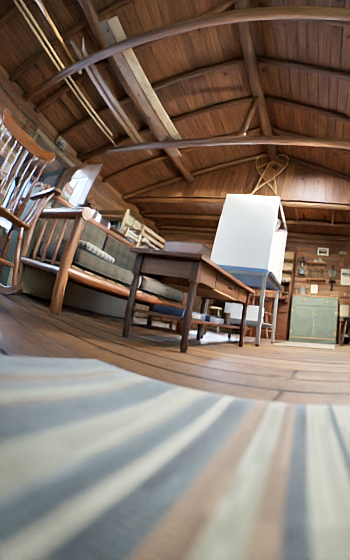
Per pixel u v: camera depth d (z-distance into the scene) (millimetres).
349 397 515
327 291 4872
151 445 152
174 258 1028
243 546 67
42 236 897
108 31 1041
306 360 1262
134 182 3609
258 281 2590
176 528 63
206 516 85
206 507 95
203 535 66
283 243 3181
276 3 1813
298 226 4950
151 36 1208
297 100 3070
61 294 751
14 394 78
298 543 79
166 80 2281
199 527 72
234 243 2221
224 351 1215
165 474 116
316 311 4338
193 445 183
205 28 1935
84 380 224
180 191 3927
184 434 202
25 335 250
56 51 1019
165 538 51
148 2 1301
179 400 304
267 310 3837
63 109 1694
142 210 4324
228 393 443
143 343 848
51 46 897
